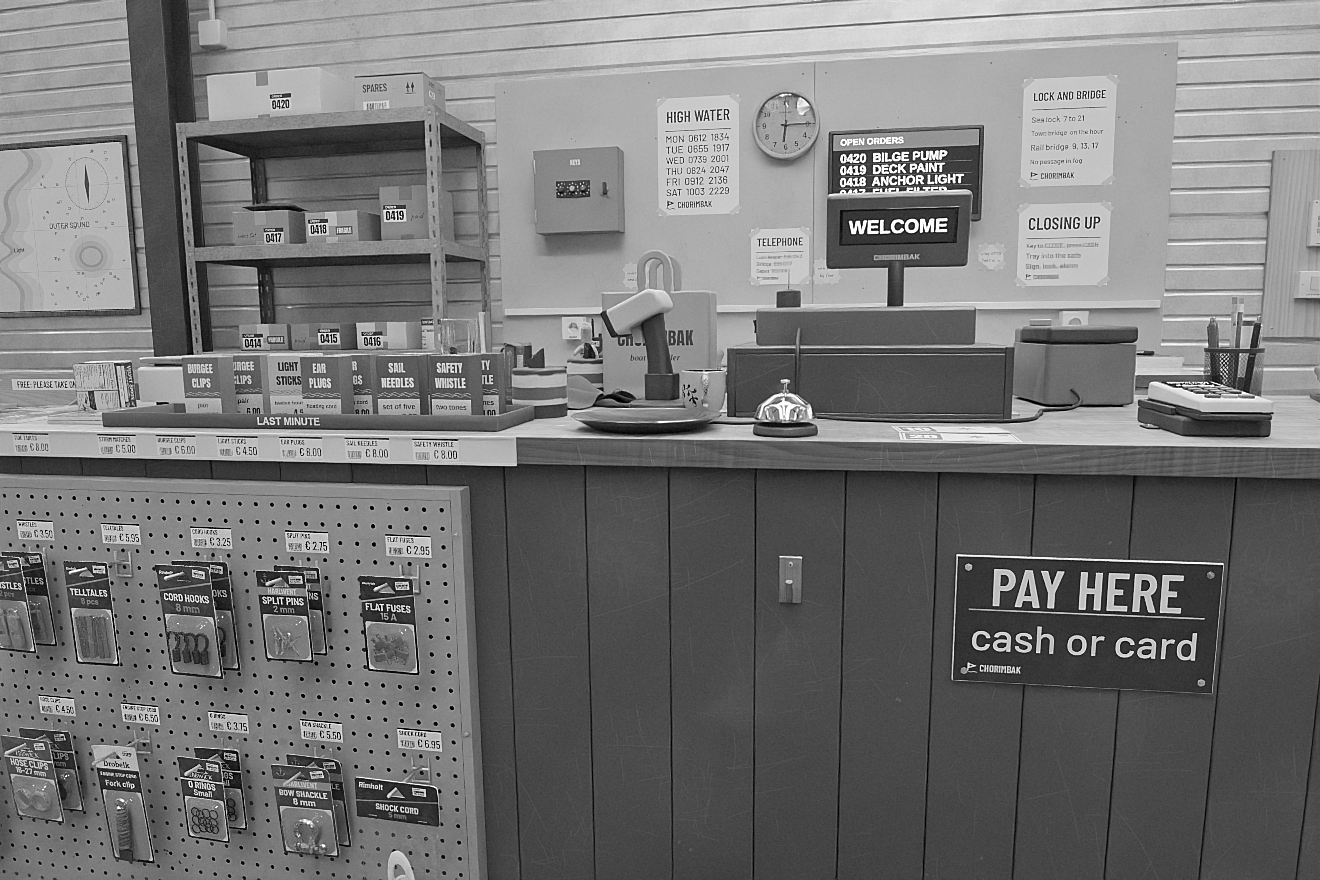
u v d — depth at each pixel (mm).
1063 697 1037
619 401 1502
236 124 2985
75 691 1271
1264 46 2767
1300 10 2733
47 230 3689
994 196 2966
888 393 1244
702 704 1124
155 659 1236
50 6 3551
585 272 3267
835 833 1115
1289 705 990
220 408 1247
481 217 3321
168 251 3423
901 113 2984
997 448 991
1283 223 2812
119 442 1204
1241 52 2782
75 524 1229
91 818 1300
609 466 1102
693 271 3192
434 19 3257
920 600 1053
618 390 1576
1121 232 2908
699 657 1115
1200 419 1005
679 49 3108
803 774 1112
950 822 1085
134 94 3356
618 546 1114
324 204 3442
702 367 1578
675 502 1092
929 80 2952
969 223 1311
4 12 3595
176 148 3490
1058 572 1013
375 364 1279
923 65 2949
